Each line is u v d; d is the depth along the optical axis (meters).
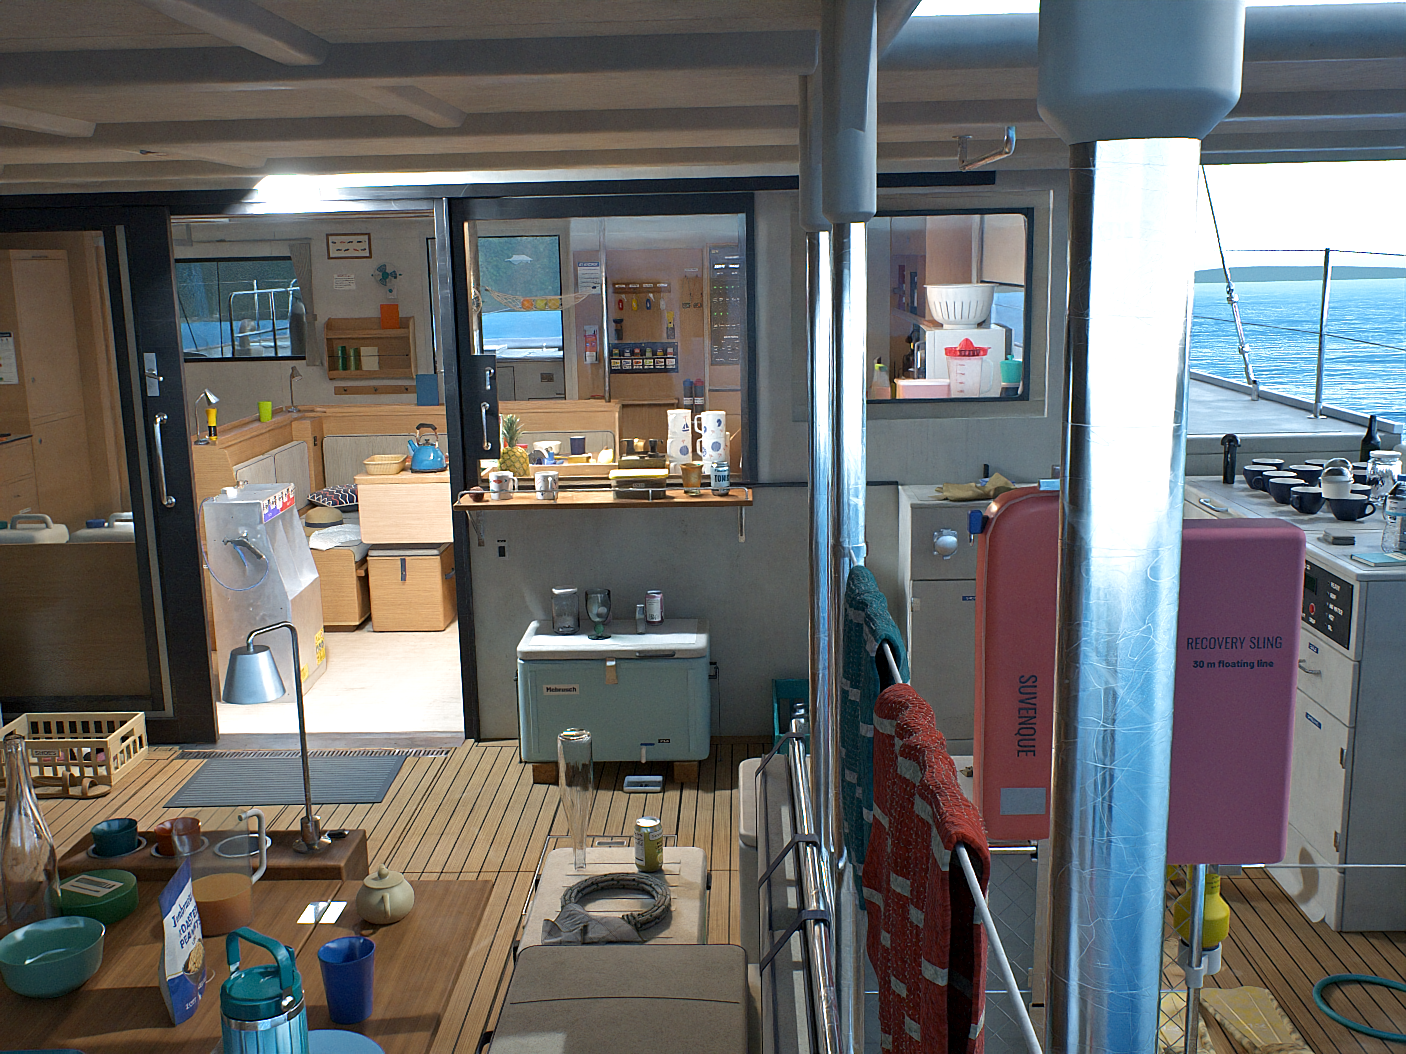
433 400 7.874
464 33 1.910
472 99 2.698
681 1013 2.385
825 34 1.701
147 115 2.851
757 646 5.074
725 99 2.798
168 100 2.603
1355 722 3.480
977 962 0.928
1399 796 3.504
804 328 4.883
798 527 4.982
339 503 7.345
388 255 9.339
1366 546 3.675
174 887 1.900
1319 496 4.093
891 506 4.956
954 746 4.760
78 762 4.766
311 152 3.896
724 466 4.768
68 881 2.230
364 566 6.710
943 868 0.910
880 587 5.016
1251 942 3.541
